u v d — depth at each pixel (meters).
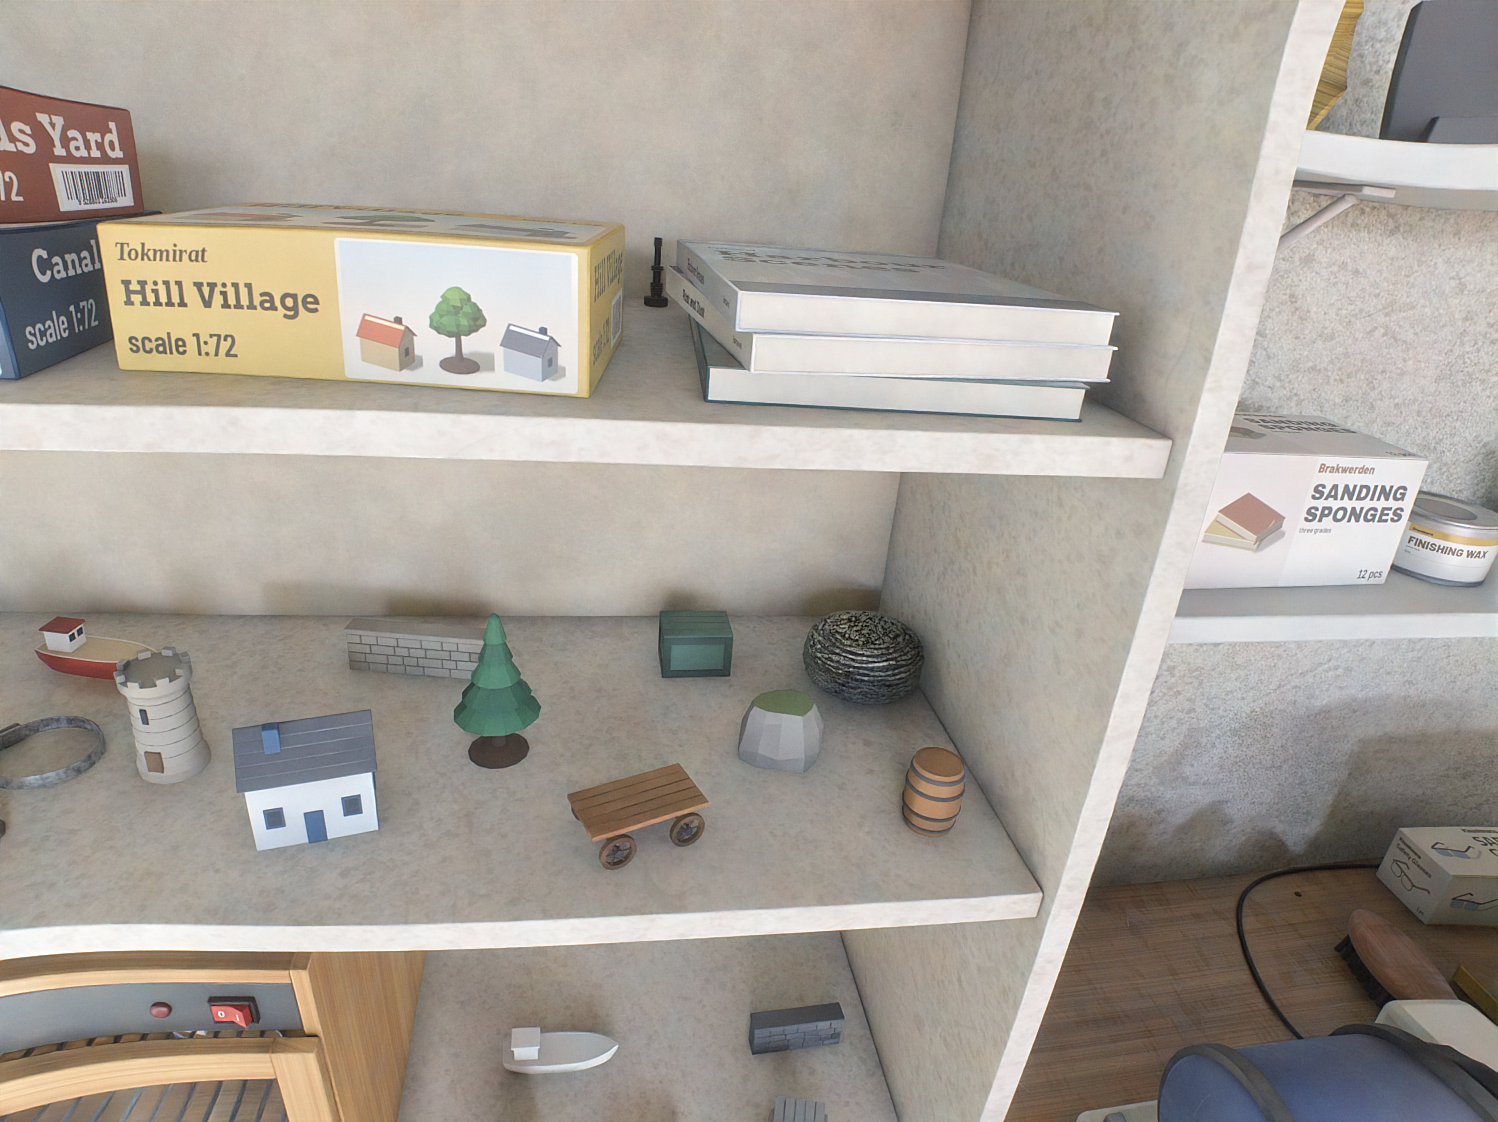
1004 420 0.392
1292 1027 0.768
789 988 0.823
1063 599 0.475
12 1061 0.459
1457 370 0.778
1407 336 0.756
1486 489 0.839
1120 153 0.423
